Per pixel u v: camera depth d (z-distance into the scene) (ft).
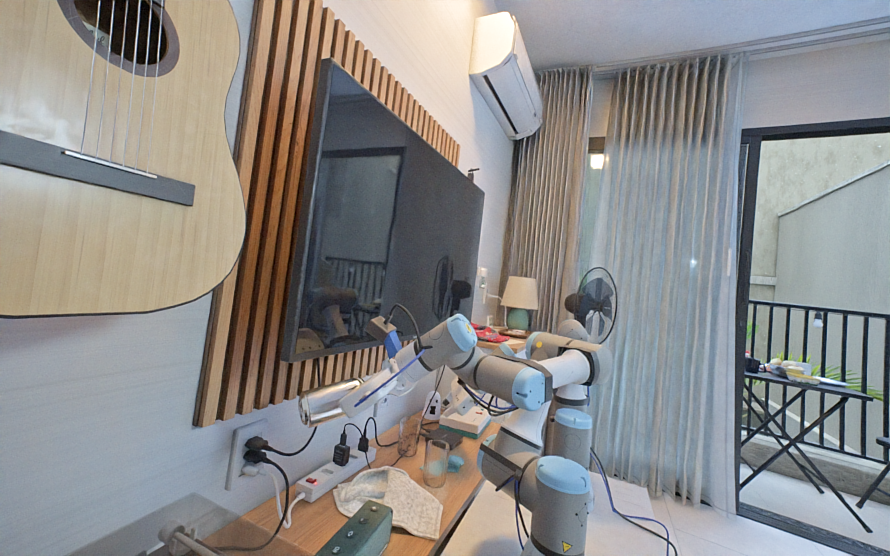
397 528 2.656
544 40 7.373
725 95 6.978
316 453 3.315
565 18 6.732
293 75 2.642
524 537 2.544
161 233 1.564
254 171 2.475
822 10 6.142
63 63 1.295
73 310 1.328
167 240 1.585
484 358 2.163
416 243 3.459
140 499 2.073
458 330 2.049
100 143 1.379
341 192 2.463
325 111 2.271
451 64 5.173
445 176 3.912
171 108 1.586
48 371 1.695
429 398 4.856
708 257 7.092
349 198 2.542
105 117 1.391
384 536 2.360
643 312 7.175
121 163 1.435
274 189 2.577
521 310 7.175
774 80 7.183
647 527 2.849
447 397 3.927
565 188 7.732
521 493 2.175
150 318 2.024
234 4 2.308
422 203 3.500
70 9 1.313
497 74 5.785
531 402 1.873
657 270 7.346
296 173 2.742
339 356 3.364
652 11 6.377
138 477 2.052
